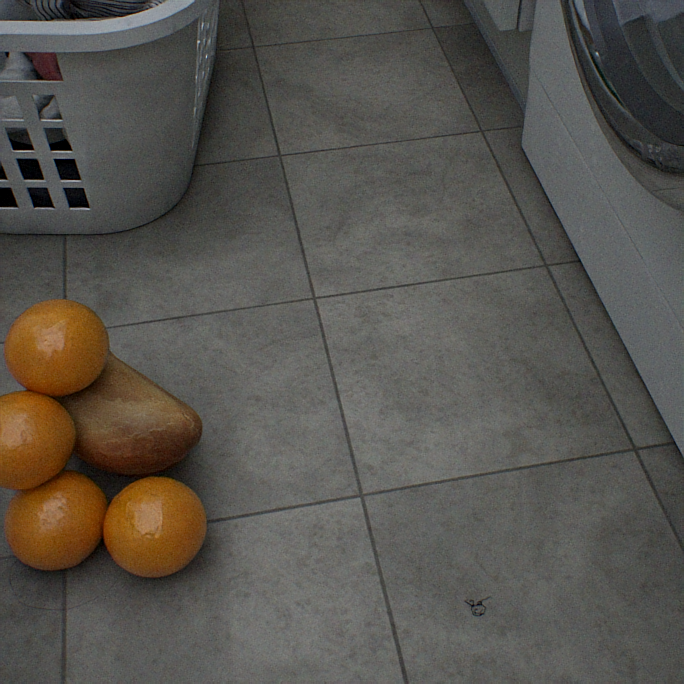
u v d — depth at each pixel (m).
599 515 0.846
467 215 1.111
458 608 0.788
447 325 0.996
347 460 0.884
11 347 0.778
